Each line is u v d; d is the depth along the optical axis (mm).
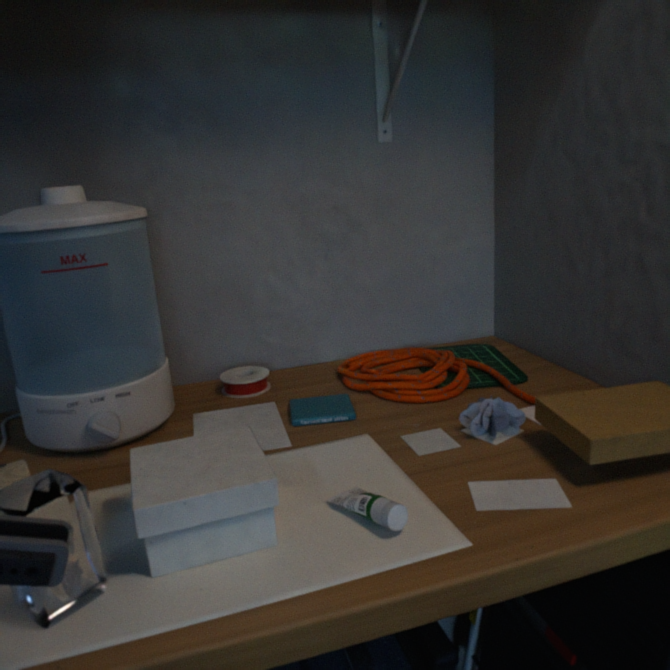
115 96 736
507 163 873
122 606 403
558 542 440
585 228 729
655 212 619
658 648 627
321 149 827
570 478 527
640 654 649
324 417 679
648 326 652
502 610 914
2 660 359
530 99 797
